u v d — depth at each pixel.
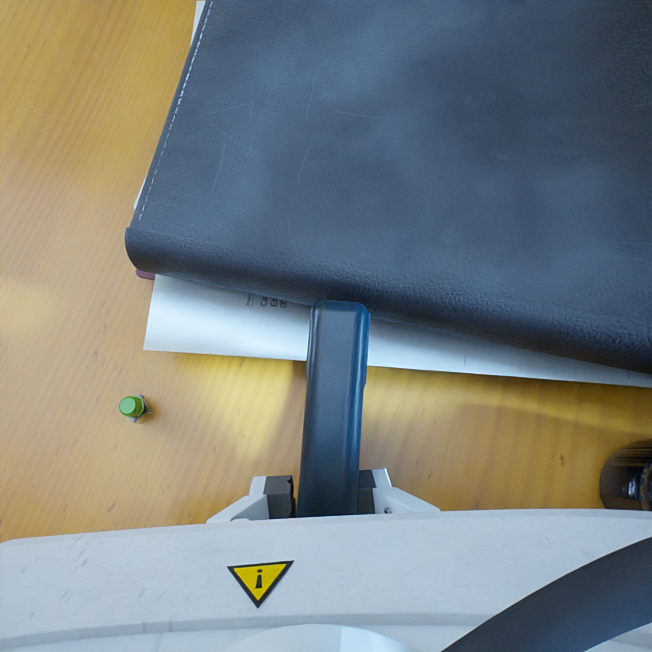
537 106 0.203
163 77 0.318
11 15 0.346
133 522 0.245
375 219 0.198
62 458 0.258
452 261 0.190
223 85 0.225
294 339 0.234
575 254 0.184
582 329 0.179
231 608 0.107
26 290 0.288
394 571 0.112
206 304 0.244
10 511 0.254
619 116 0.198
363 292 0.194
